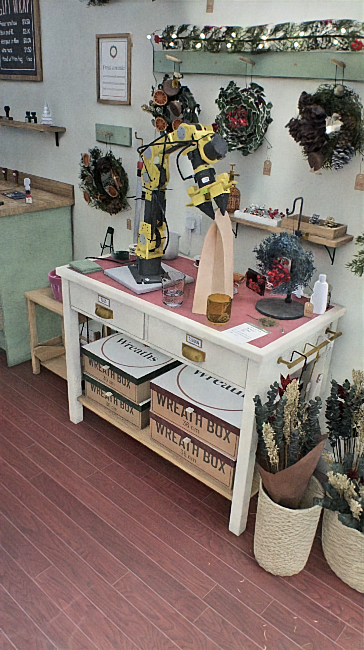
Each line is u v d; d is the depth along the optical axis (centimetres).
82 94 245.8
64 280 207.3
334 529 163.1
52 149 273.9
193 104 199.9
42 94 266.0
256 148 184.8
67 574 164.1
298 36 162.1
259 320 168.9
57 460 213.1
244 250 208.9
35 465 209.7
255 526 172.1
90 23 228.6
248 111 180.4
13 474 204.2
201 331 161.6
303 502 172.8
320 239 170.0
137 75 219.3
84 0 226.9
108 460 214.7
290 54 169.9
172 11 197.8
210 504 195.0
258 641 146.8
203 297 170.3
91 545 175.0
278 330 163.2
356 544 155.2
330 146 166.1
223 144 156.0
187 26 189.4
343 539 158.9
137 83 220.6
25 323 276.9
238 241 209.6
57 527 181.3
